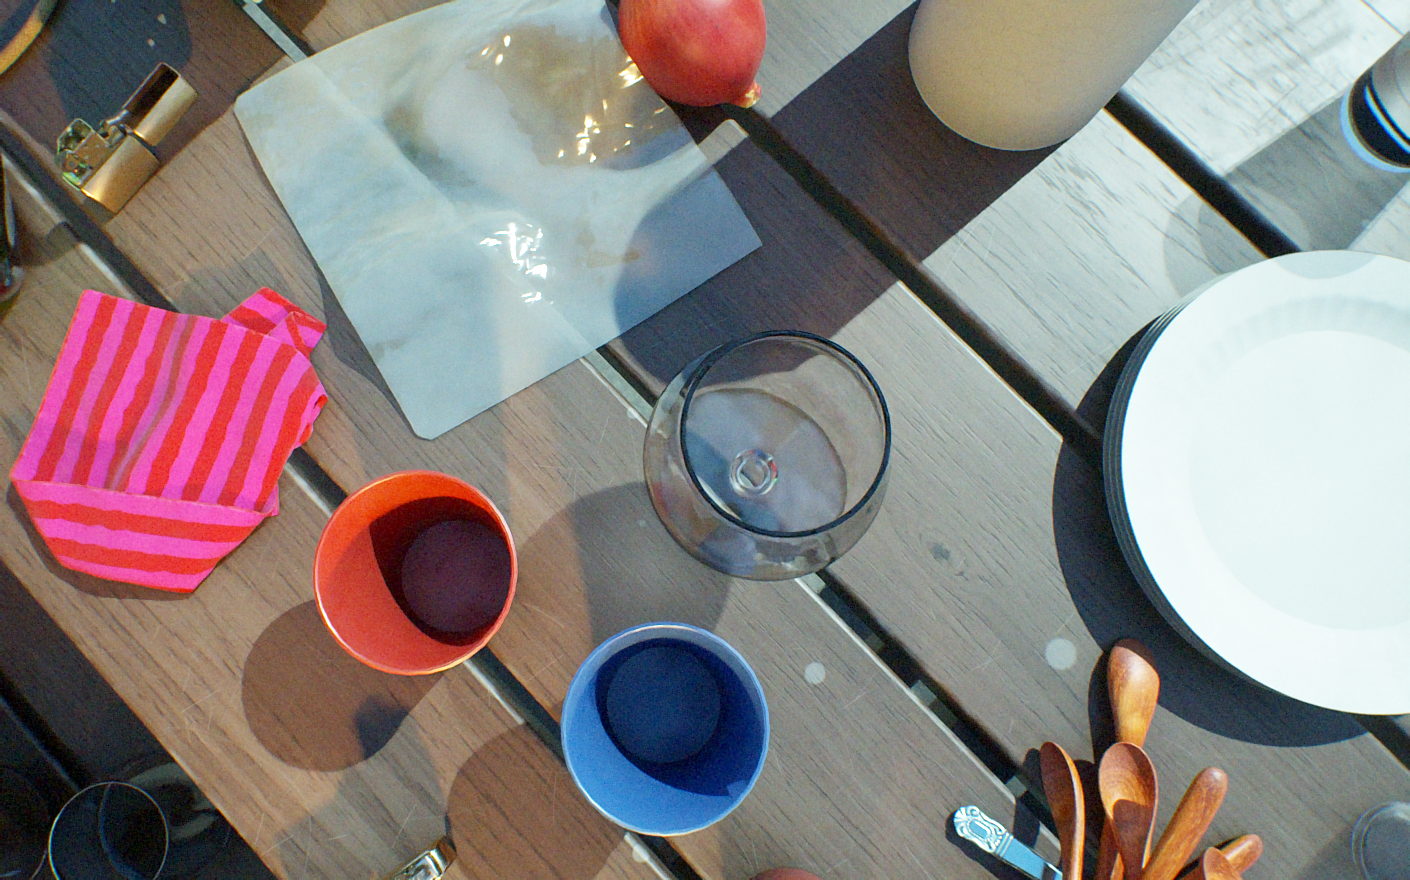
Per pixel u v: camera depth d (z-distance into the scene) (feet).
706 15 1.540
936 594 1.637
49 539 1.605
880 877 1.575
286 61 1.776
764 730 1.315
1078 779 1.518
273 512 1.658
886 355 1.694
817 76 1.765
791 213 1.730
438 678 1.623
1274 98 1.754
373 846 1.587
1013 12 1.415
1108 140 1.745
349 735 1.611
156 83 1.672
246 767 1.605
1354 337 1.628
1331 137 1.743
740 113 1.809
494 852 1.584
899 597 1.636
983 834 1.561
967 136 1.741
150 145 1.696
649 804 1.391
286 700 1.619
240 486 1.622
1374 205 1.726
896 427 1.676
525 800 1.595
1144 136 1.788
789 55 1.771
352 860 1.584
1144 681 1.572
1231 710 1.608
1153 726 1.605
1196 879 1.527
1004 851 1.550
